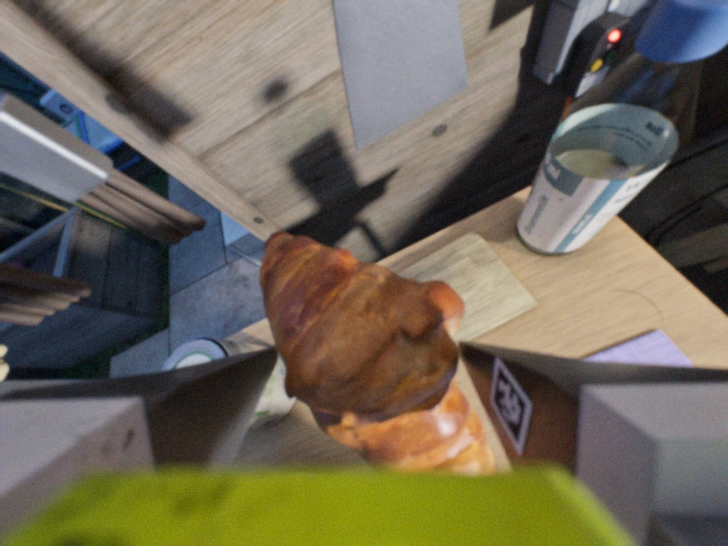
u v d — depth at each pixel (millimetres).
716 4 117
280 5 292
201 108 347
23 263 1439
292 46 326
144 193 134
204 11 280
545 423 50
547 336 287
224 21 290
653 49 138
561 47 400
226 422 69
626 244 295
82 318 1234
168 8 266
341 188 553
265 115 387
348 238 719
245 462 341
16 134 96
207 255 1581
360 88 131
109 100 300
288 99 375
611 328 272
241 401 77
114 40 271
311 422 333
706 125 889
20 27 237
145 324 1456
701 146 945
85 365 1551
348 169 517
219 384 67
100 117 310
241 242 1110
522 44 427
